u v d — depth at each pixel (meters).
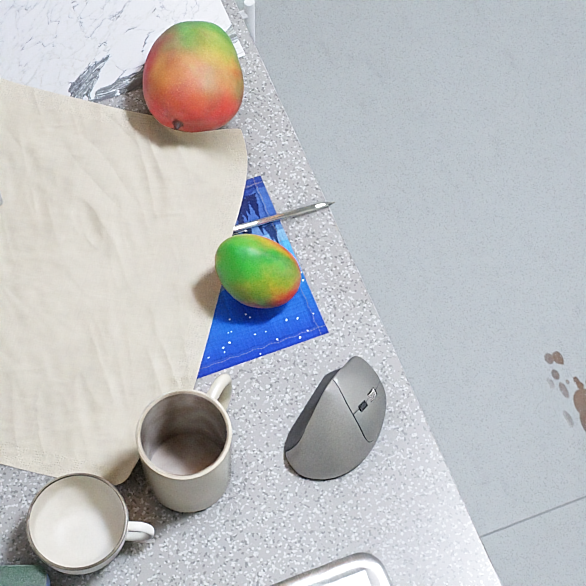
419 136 2.647
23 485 1.402
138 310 1.476
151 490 1.382
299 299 1.487
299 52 2.721
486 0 2.776
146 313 1.475
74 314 1.475
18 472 1.408
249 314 1.480
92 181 1.542
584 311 2.503
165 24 1.628
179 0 1.642
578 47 2.733
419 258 2.542
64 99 1.584
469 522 1.391
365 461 1.416
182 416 1.384
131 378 1.447
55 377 1.446
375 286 2.519
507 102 2.680
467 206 2.587
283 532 1.385
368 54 2.721
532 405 2.429
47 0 1.640
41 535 1.359
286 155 1.560
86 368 1.451
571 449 2.397
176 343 1.464
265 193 1.539
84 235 1.514
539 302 2.509
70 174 1.546
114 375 1.448
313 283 1.496
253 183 1.544
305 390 1.447
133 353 1.458
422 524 1.390
